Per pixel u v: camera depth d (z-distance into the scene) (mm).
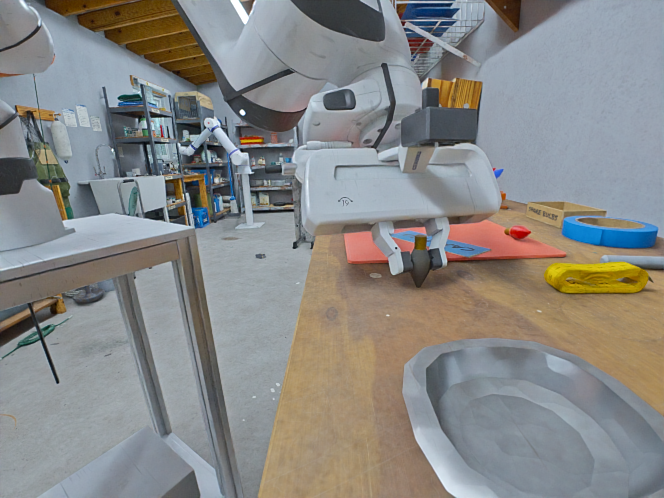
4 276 374
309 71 287
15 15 425
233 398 1310
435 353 157
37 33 466
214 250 3541
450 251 378
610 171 520
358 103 279
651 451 104
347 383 169
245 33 285
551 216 524
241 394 1332
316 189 263
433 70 1423
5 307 379
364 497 110
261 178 6163
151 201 3200
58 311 2088
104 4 2708
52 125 2576
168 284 2577
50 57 499
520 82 766
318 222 256
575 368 143
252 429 1153
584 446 121
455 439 127
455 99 974
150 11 3073
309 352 197
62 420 1194
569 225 438
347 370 179
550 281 274
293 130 5911
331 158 275
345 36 263
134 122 3822
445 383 152
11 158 458
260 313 2047
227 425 724
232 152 4277
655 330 206
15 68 470
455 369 157
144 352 884
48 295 416
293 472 120
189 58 4623
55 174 2544
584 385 138
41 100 2539
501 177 878
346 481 116
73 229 572
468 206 293
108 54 3355
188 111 4713
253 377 1438
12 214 463
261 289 2429
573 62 589
